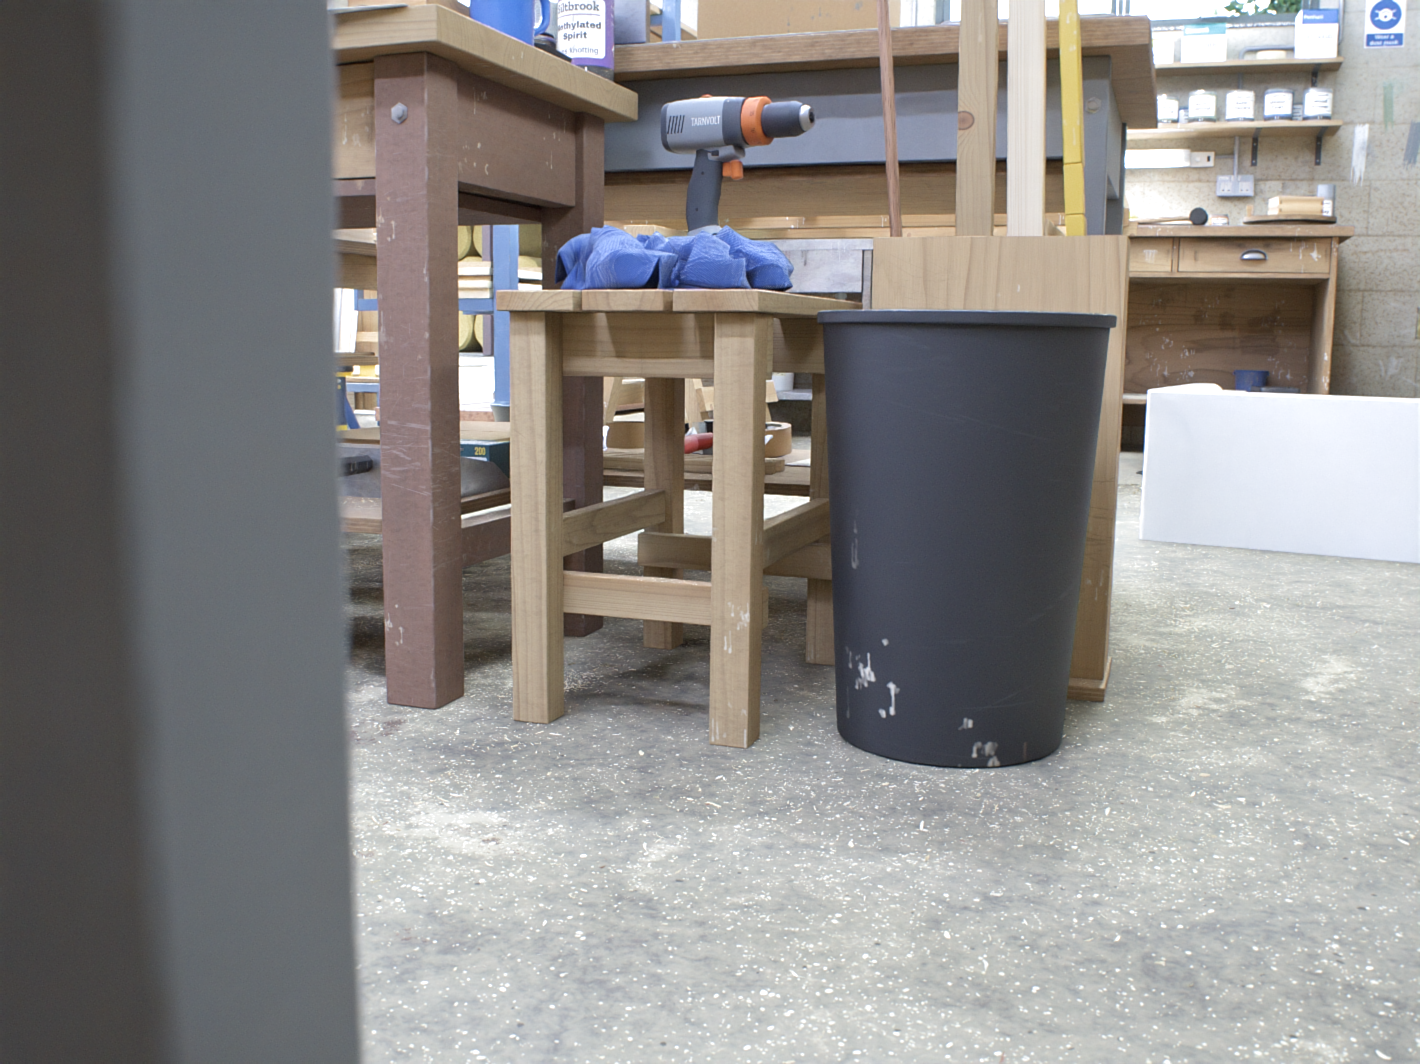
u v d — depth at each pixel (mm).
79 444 138
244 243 151
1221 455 2805
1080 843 1137
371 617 2017
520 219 1792
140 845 143
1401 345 5280
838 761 1357
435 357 1474
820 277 5550
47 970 151
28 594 143
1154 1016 840
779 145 1873
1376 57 5165
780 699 1588
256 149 152
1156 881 1056
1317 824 1181
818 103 1845
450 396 1511
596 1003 854
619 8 1868
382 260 1466
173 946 146
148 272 137
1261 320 5400
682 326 1401
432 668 1515
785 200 2176
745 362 1336
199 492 146
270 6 152
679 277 1424
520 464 1440
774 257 1459
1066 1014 843
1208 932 962
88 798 144
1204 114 5177
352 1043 181
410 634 1519
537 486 1436
